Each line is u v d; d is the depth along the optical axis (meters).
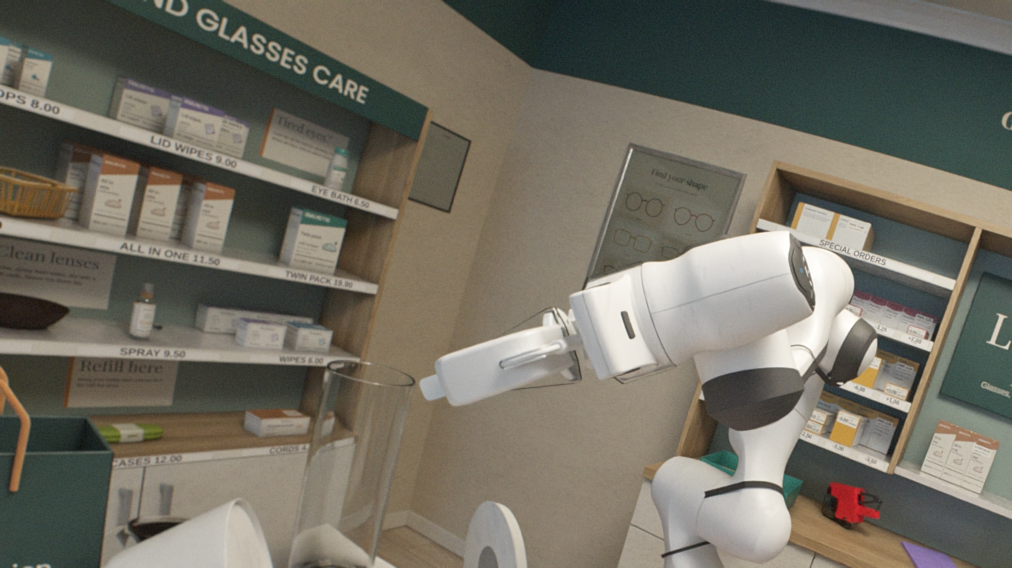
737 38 2.178
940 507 2.056
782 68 2.143
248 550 0.548
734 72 2.185
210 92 1.394
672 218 2.257
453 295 2.451
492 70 2.211
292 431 1.744
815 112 2.122
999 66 1.971
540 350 0.385
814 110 2.122
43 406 1.278
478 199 2.391
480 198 2.399
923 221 1.919
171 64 1.294
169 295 1.470
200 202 1.338
